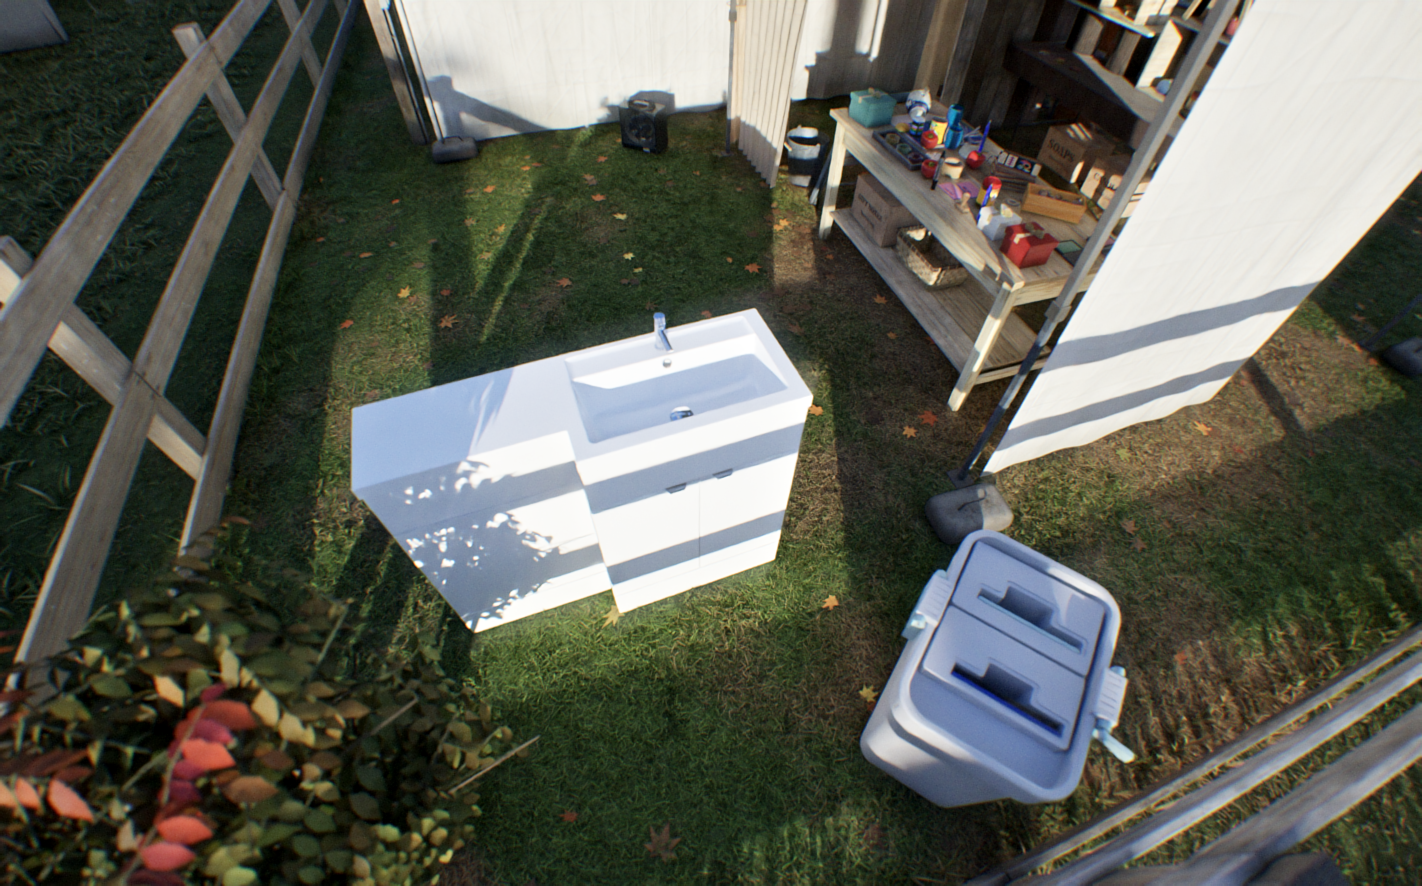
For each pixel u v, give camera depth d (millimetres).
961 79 4252
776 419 1525
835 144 3110
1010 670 1366
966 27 3949
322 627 975
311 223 3543
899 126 2834
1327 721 1271
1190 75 1201
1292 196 1662
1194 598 2116
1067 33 4210
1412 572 2185
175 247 3408
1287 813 819
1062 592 1490
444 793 1214
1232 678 1918
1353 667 1823
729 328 1660
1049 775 1249
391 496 1353
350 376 2747
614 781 1715
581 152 4194
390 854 1002
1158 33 3474
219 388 2663
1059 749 1259
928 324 2778
